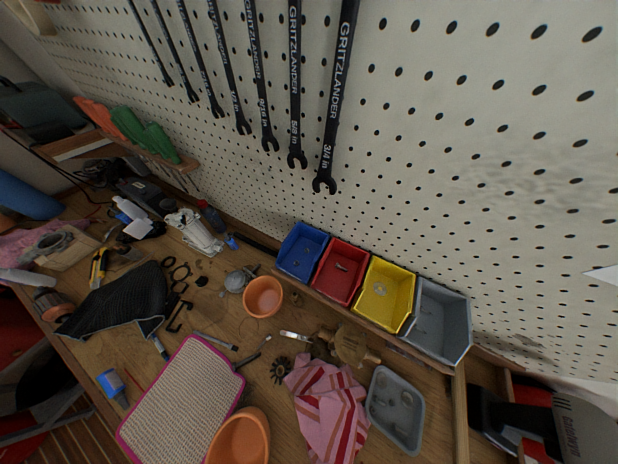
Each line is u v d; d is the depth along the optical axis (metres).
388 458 0.355
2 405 0.916
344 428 0.364
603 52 0.095
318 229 0.388
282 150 0.268
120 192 0.811
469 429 0.383
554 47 0.101
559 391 0.418
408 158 0.185
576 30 0.094
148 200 0.622
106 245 0.656
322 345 0.473
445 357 0.283
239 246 0.666
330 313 0.525
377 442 0.368
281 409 0.396
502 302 0.269
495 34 0.107
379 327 0.311
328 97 0.180
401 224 0.256
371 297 0.346
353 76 0.157
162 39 0.230
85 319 0.490
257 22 0.153
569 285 0.197
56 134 0.540
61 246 0.573
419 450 0.347
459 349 0.265
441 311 0.332
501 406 0.355
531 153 0.136
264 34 0.168
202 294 0.551
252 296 0.510
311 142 0.231
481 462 0.355
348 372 0.438
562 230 0.163
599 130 0.113
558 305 0.223
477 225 0.200
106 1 0.231
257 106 0.232
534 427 0.299
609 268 0.166
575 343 0.255
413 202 0.220
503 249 0.205
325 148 0.202
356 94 0.166
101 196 0.823
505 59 0.112
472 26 0.109
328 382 0.411
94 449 0.895
